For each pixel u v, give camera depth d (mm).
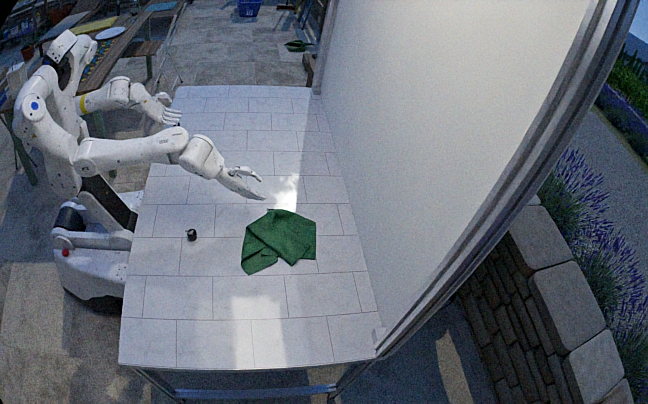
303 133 1492
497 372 1543
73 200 1319
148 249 975
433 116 687
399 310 858
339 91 1390
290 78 3277
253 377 1447
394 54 854
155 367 750
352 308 992
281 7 4905
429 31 667
